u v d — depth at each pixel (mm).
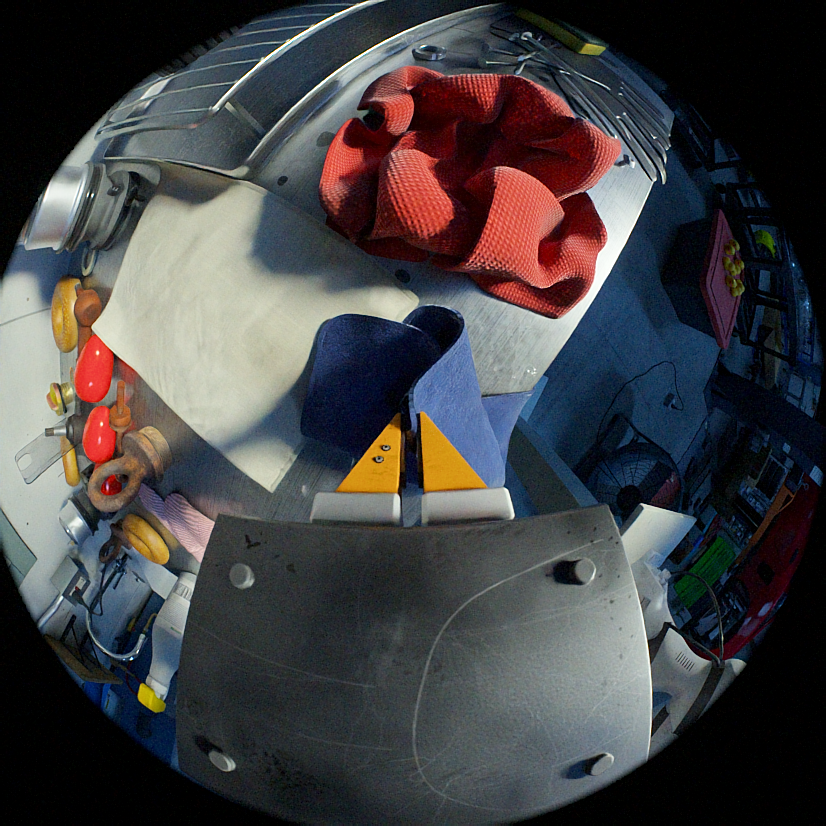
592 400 1132
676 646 99
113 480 177
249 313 142
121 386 143
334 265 131
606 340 1005
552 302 138
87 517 181
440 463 89
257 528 54
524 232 91
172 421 173
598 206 109
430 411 127
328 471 191
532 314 146
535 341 153
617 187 98
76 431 140
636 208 102
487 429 155
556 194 98
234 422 172
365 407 143
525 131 70
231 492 202
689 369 1038
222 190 100
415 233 95
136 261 111
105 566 227
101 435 143
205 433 176
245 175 93
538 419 1170
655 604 183
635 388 1103
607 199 105
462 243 103
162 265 118
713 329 601
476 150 98
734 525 1257
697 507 1617
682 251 646
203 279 129
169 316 136
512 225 88
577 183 79
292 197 114
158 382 157
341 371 147
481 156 99
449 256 120
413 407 107
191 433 178
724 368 930
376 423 145
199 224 111
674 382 1081
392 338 132
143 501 210
